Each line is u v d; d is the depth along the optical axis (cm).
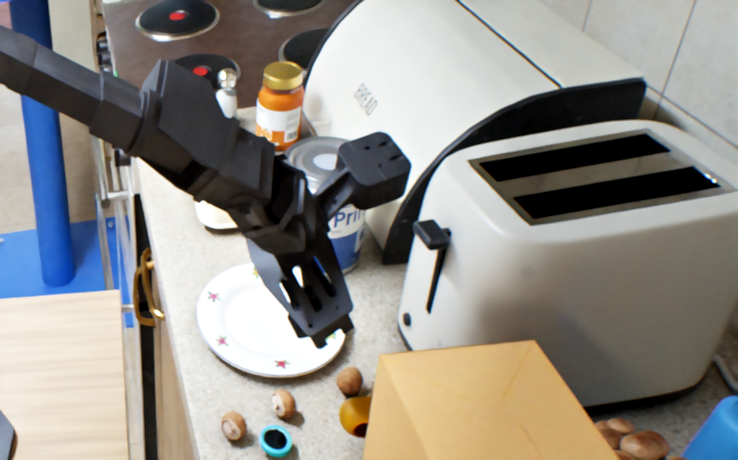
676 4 79.3
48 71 51.8
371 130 97.1
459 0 99.4
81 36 344.5
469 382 41.0
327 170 87.7
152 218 107.1
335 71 109.6
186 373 83.9
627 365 67.0
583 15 93.6
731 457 56.8
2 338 89.3
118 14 169.2
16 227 278.4
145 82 57.4
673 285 62.6
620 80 77.8
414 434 39.6
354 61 105.7
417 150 87.5
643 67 84.6
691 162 65.2
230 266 96.2
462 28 94.1
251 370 80.3
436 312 72.8
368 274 90.5
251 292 90.8
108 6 175.1
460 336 69.4
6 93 367.0
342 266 90.5
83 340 86.5
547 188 66.1
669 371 67.6
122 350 84.1
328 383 79.2
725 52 73.9
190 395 81.4
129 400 205.5
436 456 38.0
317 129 113.6
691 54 78.0
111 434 75.5
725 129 74.7
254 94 130.1
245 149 54.3
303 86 118.6
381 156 57.7
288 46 139.7
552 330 65.0
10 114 349.1
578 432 37.5
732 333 74.7
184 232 103.3
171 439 135.3
